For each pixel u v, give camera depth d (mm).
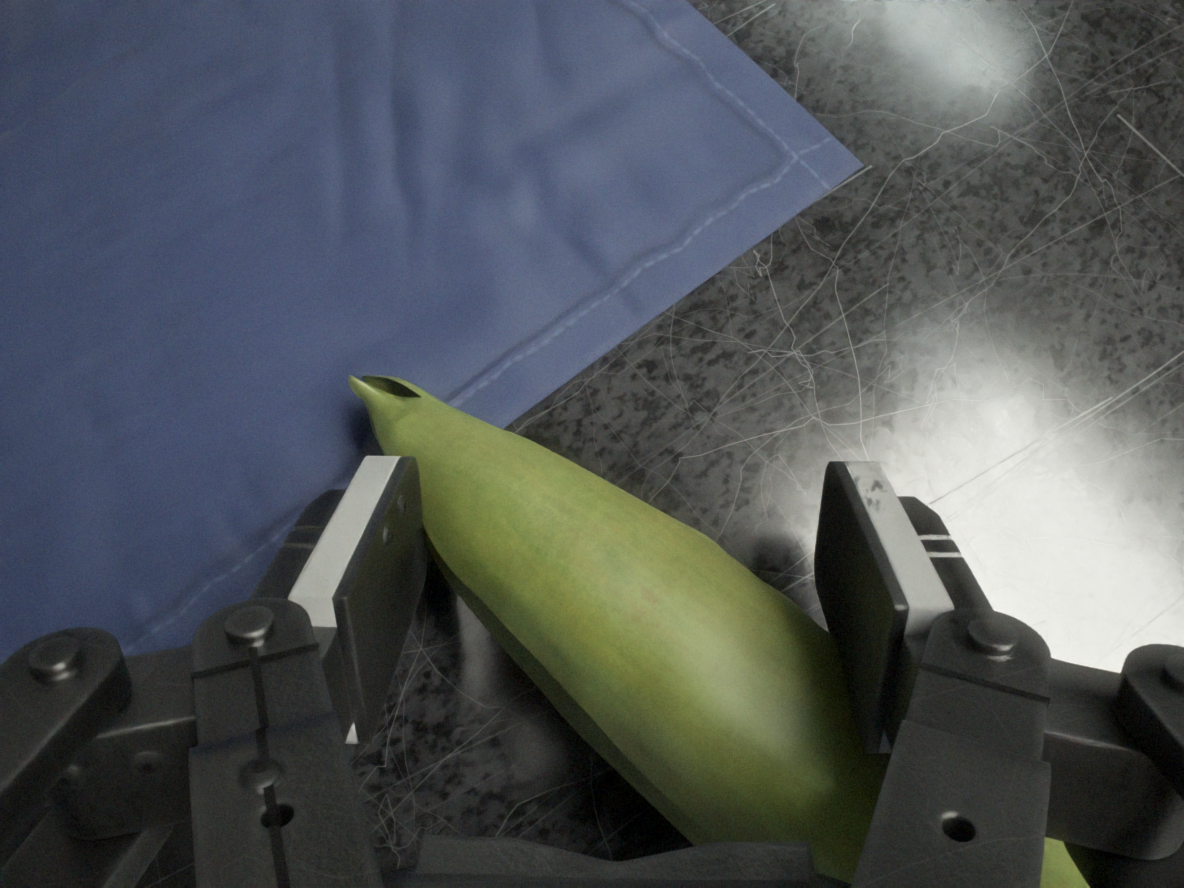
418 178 176
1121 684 84
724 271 168
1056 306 163
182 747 88
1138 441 155
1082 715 86
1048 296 164
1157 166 172
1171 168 172
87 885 85
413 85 183
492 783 142
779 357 162
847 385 160
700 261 168
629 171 174
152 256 173
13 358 167
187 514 157
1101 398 158
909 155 174
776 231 170
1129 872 85
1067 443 155
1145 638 145
